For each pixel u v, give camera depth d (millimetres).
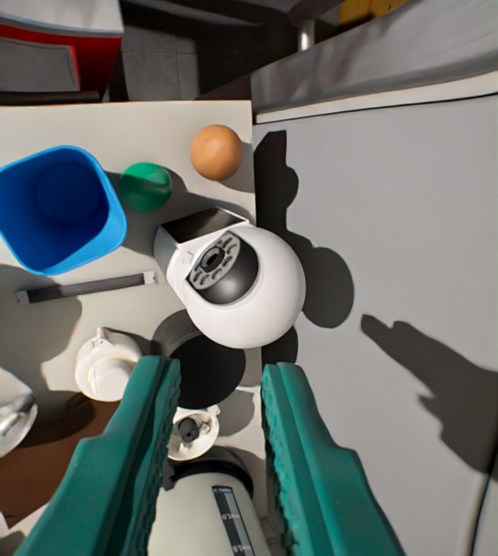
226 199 327
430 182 227
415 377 273
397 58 228
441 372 249
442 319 240
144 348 344
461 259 217
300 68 330
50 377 315
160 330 330
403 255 261
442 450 259
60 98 325
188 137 295
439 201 223
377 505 56
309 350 426
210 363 311
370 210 284
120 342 311
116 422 68
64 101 328
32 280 282
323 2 324
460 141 201
